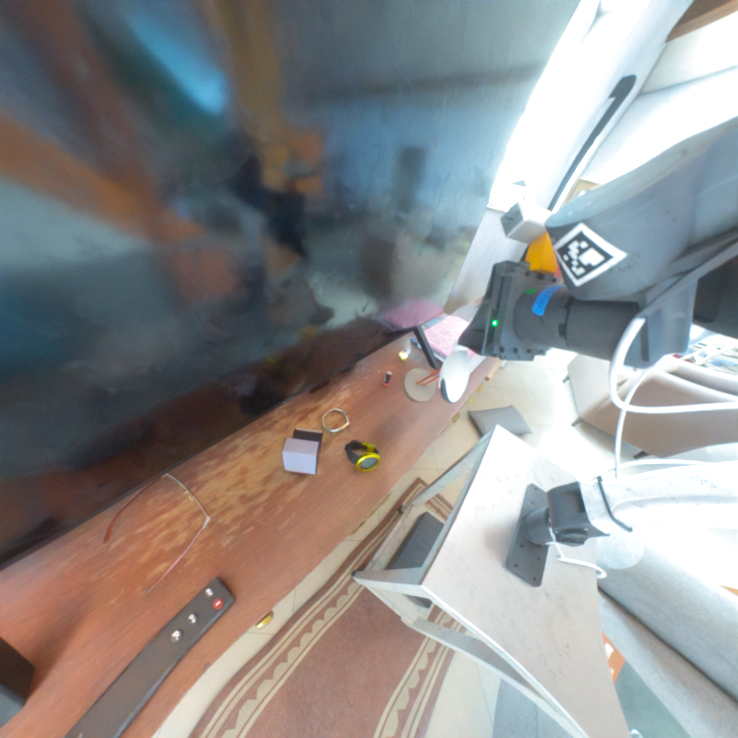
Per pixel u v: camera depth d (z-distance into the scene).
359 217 0.281
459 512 0.402
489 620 0.284
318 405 0.537
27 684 0.202
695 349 2.476
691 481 0.196
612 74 1.350
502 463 0.486
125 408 0.208
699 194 0.081
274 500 0.382
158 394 0.229
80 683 0.204
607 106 1.719
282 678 0.659
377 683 0.681
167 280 0.175
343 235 0.282
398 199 0.305
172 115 0.114
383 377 0.633
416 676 0.703
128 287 0.156
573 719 0.228
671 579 0.524
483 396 1.892
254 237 0.208
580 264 0.112
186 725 0.579
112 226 0.126
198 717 0.588
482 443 0.583
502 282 0.210
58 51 0.089
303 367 0.396
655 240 0.087
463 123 0.285
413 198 0.324
